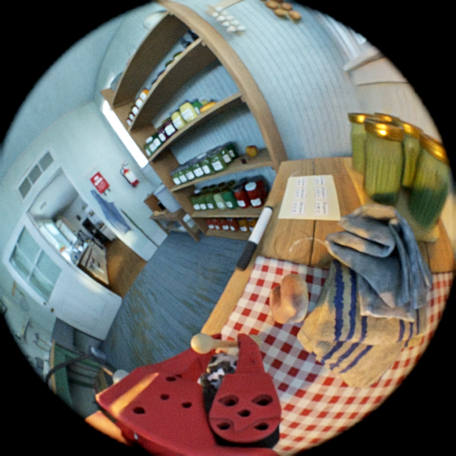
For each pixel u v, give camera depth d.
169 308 1.101
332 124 0.424
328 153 0.567
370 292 0.057
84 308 0.958
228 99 0.398
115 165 1.404
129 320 1.180
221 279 1.095
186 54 0.234
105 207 1.368
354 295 0.070
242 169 0.674
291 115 0.522
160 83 0.396
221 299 0.183
